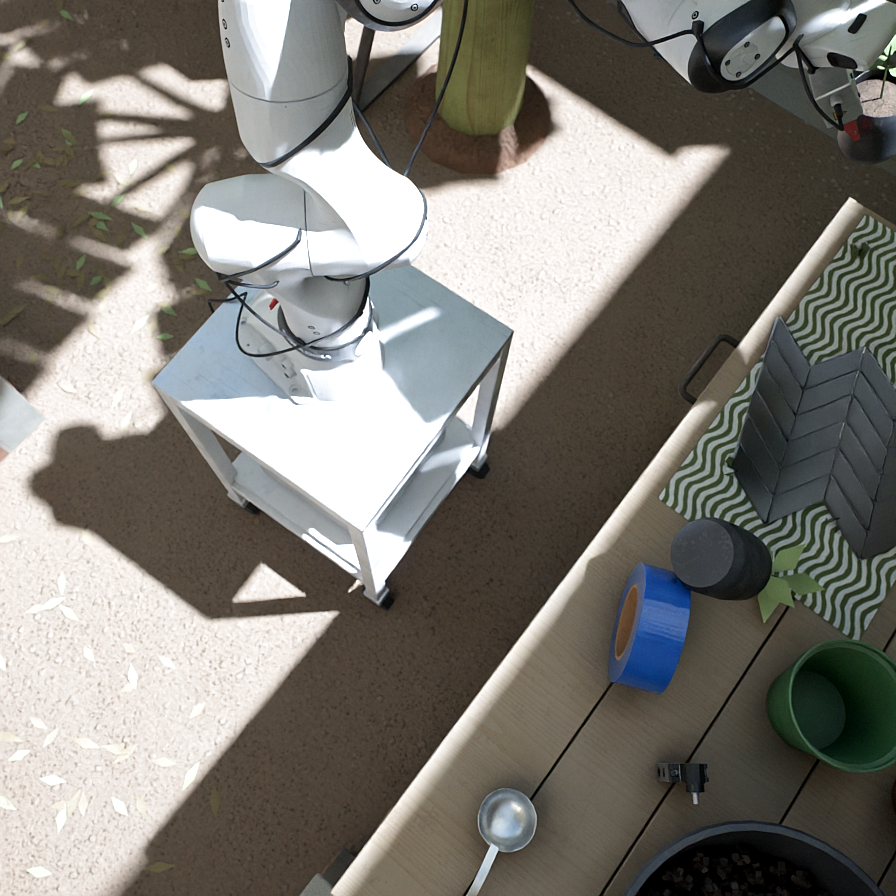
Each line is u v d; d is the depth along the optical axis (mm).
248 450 1227
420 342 1289
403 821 934
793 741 927
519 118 2182
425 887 914
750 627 1012
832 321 1145
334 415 1247
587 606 1015
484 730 966
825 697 986
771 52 878
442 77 2063
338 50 766
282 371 1257
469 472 1916
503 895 914
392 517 1661
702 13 860
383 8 668
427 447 1247
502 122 2140
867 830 945
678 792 952
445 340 1291
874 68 1000
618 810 944
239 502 1794
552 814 941
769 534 1048
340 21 761
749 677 994
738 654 1002
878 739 910
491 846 899
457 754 957
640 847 933
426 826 933
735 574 864
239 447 1256
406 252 941
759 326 1140
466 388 1267
